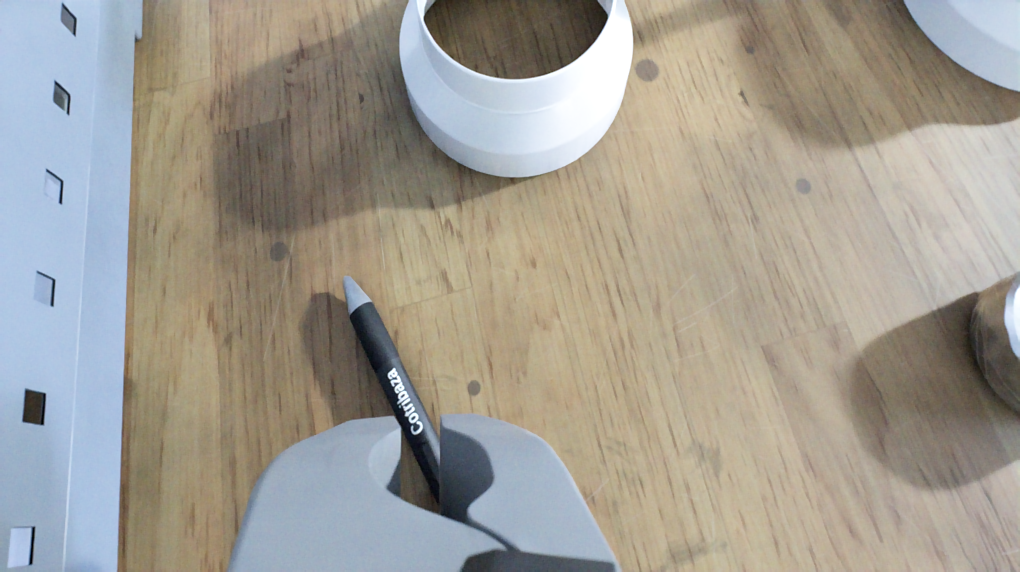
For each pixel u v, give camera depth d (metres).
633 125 0.307
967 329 0.261
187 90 0.328
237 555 0.094
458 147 0.290
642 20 0.332
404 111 0.316
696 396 0.255
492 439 0.141
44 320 0.210
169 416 0.262
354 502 0.110
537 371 0.262
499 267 0.281
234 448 0.256
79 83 0.259
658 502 0.241
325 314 0.276
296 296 0.280
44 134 0.229
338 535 0.099
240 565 0.091
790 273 0.274
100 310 0.242
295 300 0.280
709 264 0.277
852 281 0.271
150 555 0.242
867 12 0.327
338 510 0.107
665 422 0.252
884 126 0.300
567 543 0.098
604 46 0.275
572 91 0.275
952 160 0.292
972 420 0.247
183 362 0.271
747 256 0.278
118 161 0.278
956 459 0.242
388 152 0.307
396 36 0.336
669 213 0.288
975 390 0.251
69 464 0.208
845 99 0.307
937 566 0.228
